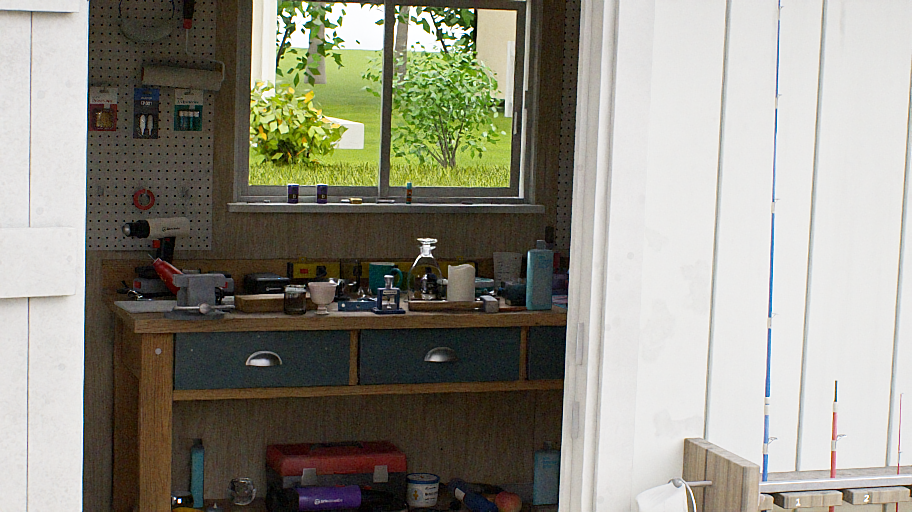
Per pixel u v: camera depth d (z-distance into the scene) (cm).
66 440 306.7
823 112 354.3
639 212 342.5
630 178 341.0
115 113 551.3
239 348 522.1
